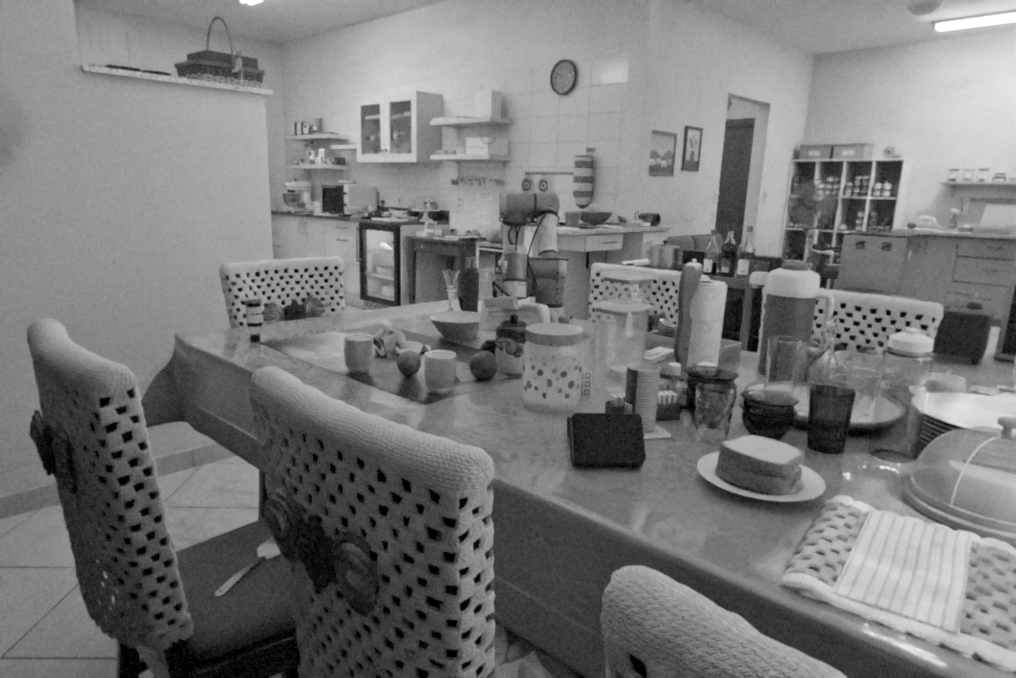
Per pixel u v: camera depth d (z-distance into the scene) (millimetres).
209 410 1832
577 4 5138
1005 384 4643
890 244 6017
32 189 2362
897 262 6007
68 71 2377
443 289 6585
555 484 1042
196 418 1889
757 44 6940
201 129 2725
